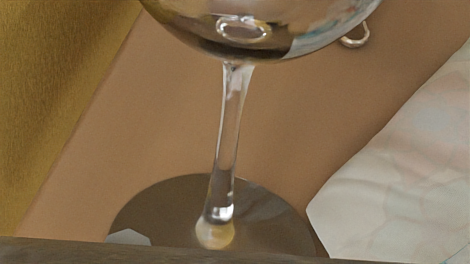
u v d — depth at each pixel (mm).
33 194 632
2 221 596
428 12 537
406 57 517
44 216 446
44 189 454
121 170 463
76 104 658
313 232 454
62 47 605
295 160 475
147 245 55
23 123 582
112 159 466
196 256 51
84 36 635
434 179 450
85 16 627
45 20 568
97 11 644
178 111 485
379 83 506
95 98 486
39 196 452
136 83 493
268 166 472
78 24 619
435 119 468
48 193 453
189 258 50
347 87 503
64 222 445
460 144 459
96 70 676
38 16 557
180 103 488
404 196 446
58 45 598
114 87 490
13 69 546
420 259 430
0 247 50
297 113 491
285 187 466
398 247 434
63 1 585
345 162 477
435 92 480
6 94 547
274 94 496
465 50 501
